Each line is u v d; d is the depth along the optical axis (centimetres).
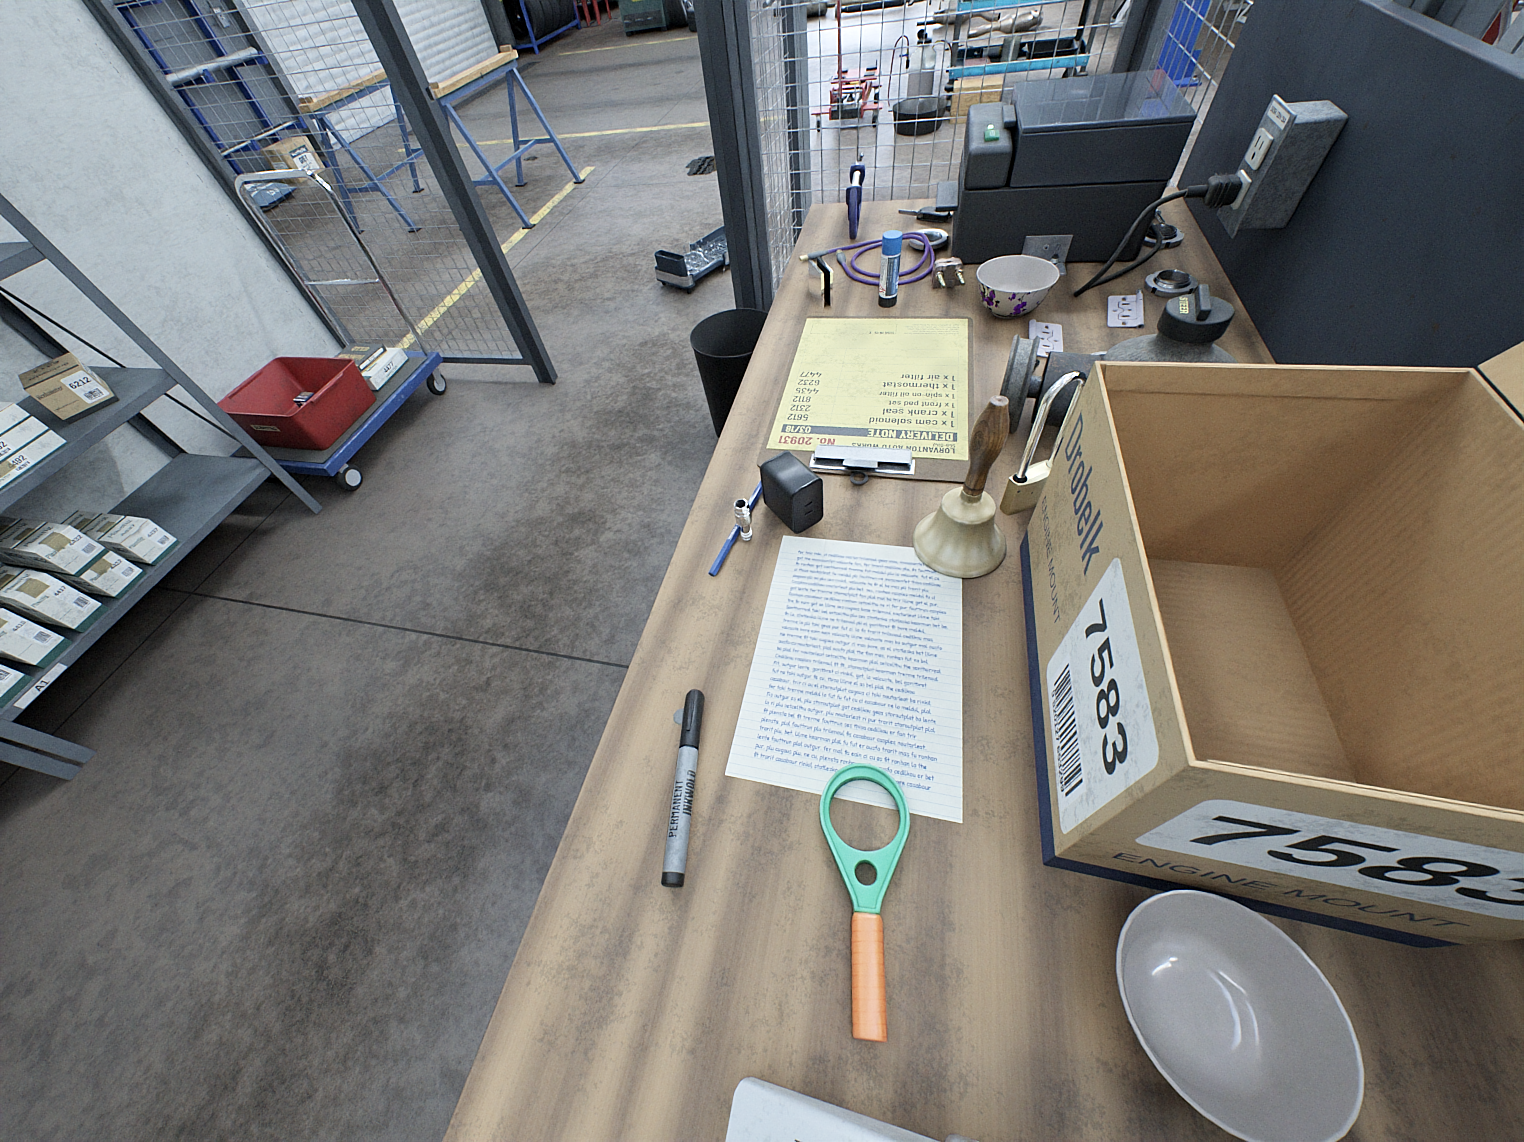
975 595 48.9
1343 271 53.8
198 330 206.8
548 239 350.1
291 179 511.1
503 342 274.8
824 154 381.4
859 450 61.1
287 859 131.9
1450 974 30.4
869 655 46.6
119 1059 111.6
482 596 174.7
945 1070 30.6
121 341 186.9
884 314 79.1
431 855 128.3
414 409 247.2
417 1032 108.1
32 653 144.4
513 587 175.4
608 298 289.7
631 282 297.8
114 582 158.3
